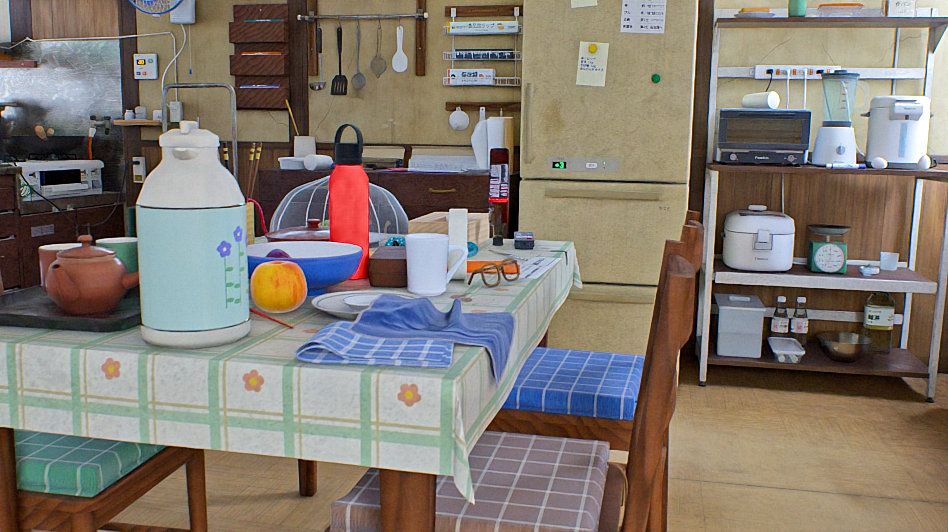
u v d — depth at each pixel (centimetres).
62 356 101.7
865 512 225.0
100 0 423.1
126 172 434.2
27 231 370.3
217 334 103.0
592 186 309.5
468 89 389.4
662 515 199.1
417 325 114.8
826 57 354.1
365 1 393.5
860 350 328.8
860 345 327.9
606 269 313.1
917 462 260.7
